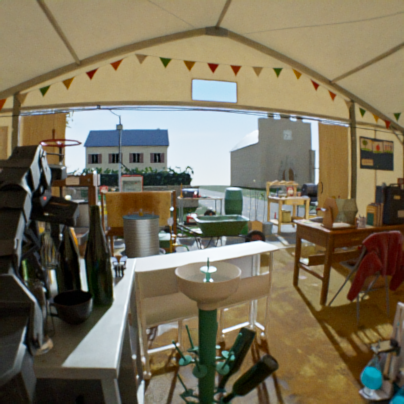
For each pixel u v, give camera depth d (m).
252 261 1.934
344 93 3.984
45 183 0.419
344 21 2.541
